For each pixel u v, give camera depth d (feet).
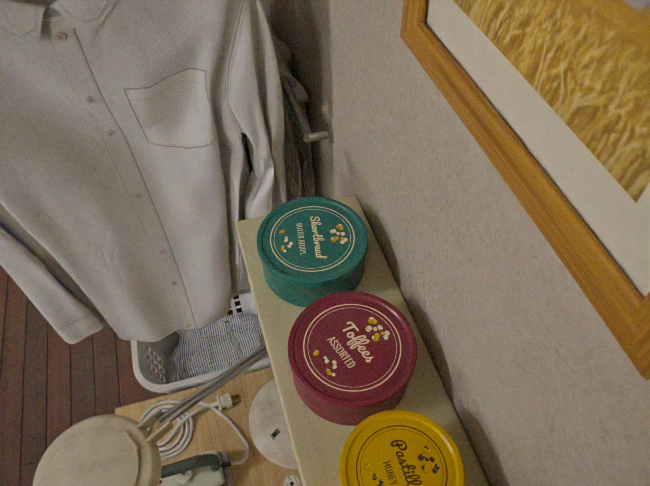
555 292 1.087
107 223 2.614
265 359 5.464
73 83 2.079
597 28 0.754
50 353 6.430
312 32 2.548
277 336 1.995
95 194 2.492
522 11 0.912
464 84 1.130
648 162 0.723
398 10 1.519
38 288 2.757
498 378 1.441
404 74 1.588
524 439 1.370
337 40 2.177
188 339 6.243
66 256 2.677
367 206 2.322
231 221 2.929
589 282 0.858
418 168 1.655
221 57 2.196
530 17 0.895
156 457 2.010
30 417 5.931
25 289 2.748
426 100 1.481
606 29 0.738
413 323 2.023
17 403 6.033
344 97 2.274
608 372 0.975
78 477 1.926
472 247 1.416
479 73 1.100
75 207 2.489
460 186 1.401
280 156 2.674
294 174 3.404
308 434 1.766
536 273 1.141
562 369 1.125
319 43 2.469
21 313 6.785
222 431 3.258
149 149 2.509
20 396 6.086
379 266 2.190
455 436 1.755
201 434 3.247
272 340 1.985
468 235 1.423
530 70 0.931
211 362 6.031
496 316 1.371
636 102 0.718
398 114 1.712
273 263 1.985
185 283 3.175
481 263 1.386
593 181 0.841
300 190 3.449
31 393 6.109
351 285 2.066
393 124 1.778
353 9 1.894
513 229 1.192
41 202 2.414
